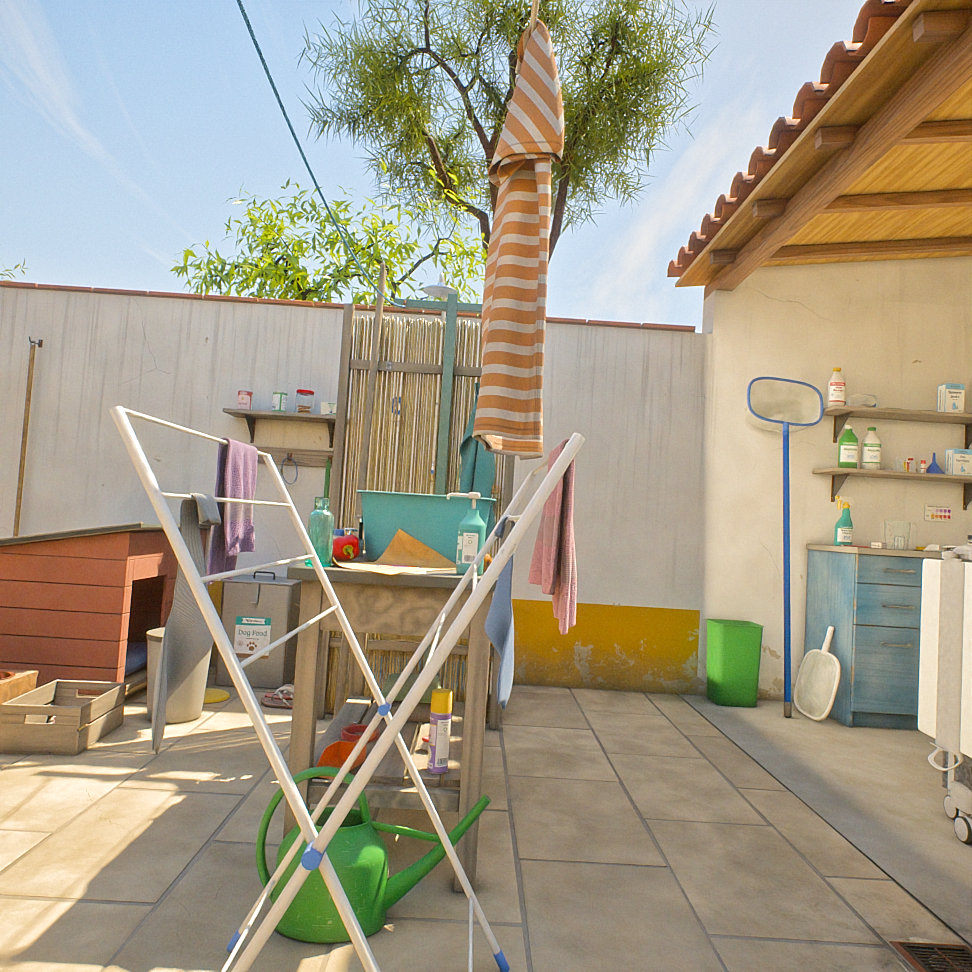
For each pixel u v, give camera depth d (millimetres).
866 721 3358
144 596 3706
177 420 3833
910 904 1717
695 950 1470
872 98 2329
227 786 2174
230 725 2778
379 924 1464
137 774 2224
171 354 3851
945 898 1753
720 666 3595
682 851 1923
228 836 1846
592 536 3835
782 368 3897
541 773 2460
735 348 3899
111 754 2383
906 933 1585
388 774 1711
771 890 1740
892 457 3881
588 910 1598
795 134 2737
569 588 891
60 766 2251
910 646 3290
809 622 3775
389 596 1676
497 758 2588
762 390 3790
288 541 3809
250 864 1710
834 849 1995
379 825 1504
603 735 2954
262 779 2252
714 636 3656
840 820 2204
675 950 1465
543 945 1455
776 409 3868
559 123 1034
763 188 2948
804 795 2401
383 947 1414
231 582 3399
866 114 2424
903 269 3935
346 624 1376
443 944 1436
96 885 1575
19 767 2221
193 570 800
